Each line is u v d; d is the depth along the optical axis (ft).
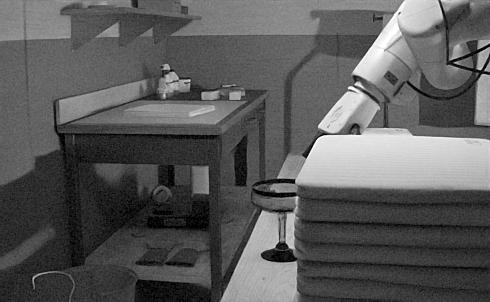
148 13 9.639
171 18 12.006
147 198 12.996
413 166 2.869
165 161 8.596
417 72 13.475
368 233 2.589
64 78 8.906
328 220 2.612
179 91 13.192
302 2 13.590
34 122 8.026
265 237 4.650
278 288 3.695
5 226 7.306
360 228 2.605
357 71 4.144
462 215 2.486
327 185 2.592
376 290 2.636
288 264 4.089
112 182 10.952
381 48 4.101
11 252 7.445
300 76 13.870
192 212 11.045
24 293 6.193
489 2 3.464
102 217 10.492
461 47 3.774
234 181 14.494
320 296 2.705
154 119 8.923
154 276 8.887
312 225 2.654
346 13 13.490
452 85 4.024
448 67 3.836
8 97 7.336
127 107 10.451
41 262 8.251
